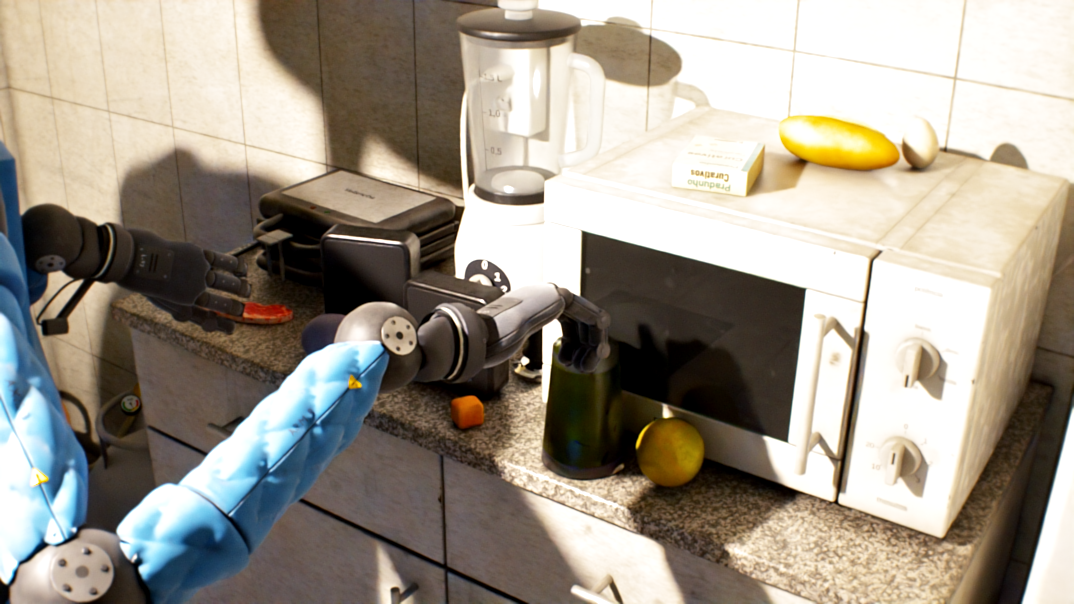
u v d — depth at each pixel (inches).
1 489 28.71
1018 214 42.90
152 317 58.68
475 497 50.05
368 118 72.27
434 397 51.58
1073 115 48.22
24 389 30.22
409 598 55.37
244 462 31.30
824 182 45.84
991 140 50.73
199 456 61.80
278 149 78.08
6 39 93.19
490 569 51.17
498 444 48.10
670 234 43.38
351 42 70.88
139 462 79.34
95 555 28.17
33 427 29.56
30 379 30.65
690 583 44.67
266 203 63.85
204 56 79.24
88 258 46.37
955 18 49.76
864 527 42.81
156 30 81.31
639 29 59.16
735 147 46.56
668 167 47.29
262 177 80.03
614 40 60.24
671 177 46.17
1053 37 47.57
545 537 48.42
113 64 85.62
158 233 89.56
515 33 51.09
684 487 45.30
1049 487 54.70
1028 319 45.66
